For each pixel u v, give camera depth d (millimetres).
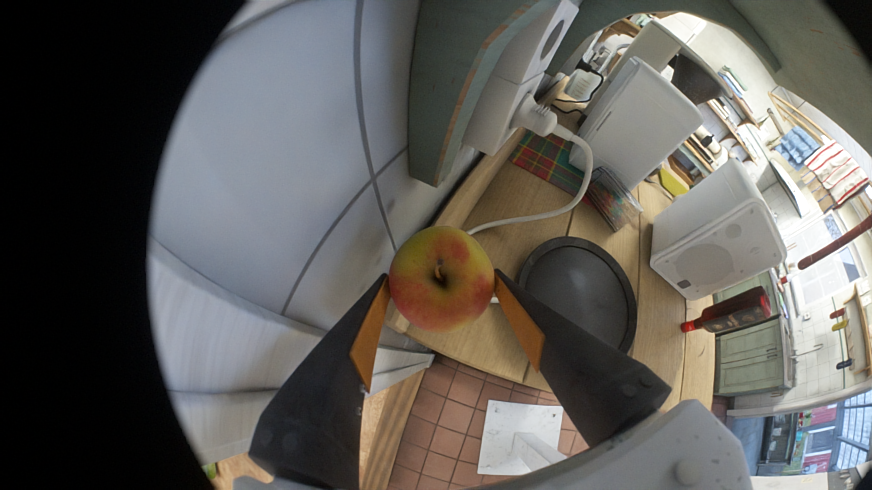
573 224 337
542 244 270
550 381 70
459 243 103
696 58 233
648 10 147
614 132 302
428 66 60
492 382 988
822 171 439
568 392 60
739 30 97
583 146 177
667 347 320
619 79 269
